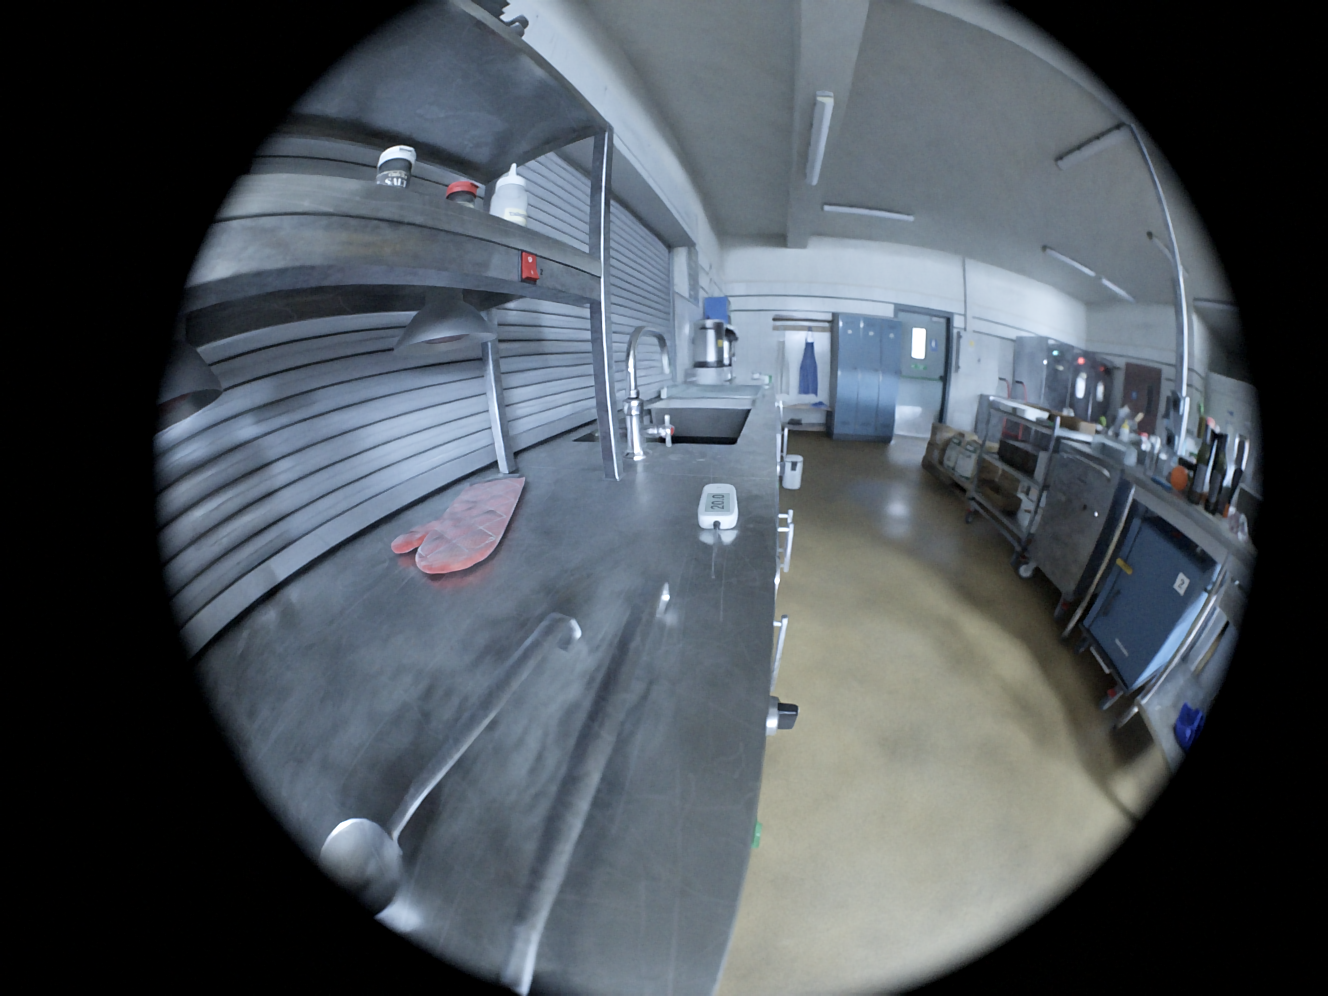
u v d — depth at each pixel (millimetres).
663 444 845
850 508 2395
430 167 311
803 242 3754
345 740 77
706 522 418
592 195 418
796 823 526
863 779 621
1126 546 525
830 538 2003
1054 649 791
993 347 3794
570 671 208
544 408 923
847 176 2176
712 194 2843
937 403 4471
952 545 1770
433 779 83
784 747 783
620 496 530
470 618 245
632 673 178
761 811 578
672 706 186
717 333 2483
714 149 1942
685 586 314
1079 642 684
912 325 4155
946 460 2773
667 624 264
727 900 60
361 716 105
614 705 154
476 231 213
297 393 218
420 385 487
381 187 95
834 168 2075
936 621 1202
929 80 623
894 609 1333
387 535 369
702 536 407
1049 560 1082
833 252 3961
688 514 465
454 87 130
